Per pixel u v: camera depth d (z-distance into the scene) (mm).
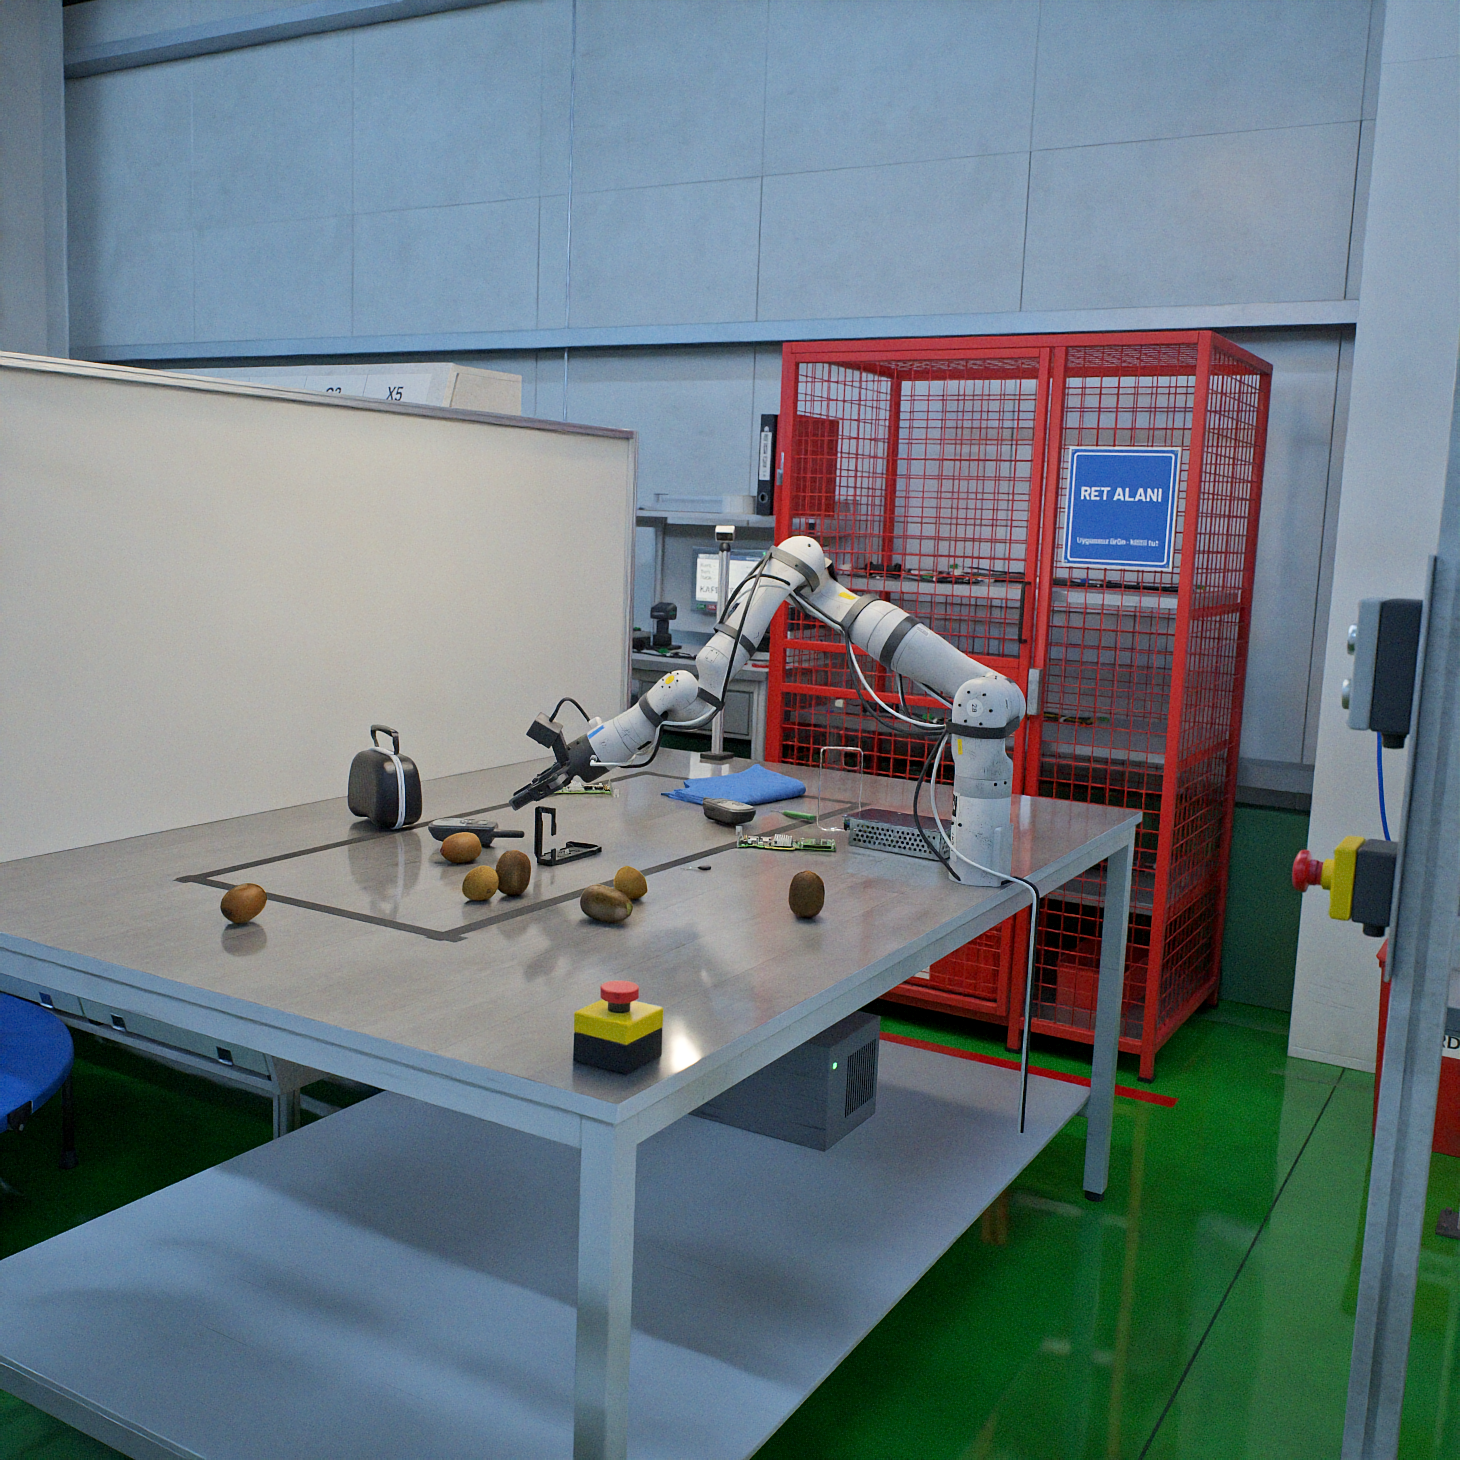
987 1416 2374
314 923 2013
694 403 5442
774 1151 2787
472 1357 2072
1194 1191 3218
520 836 2494
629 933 2024
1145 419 4619
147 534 2438
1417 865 1323
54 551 2295
